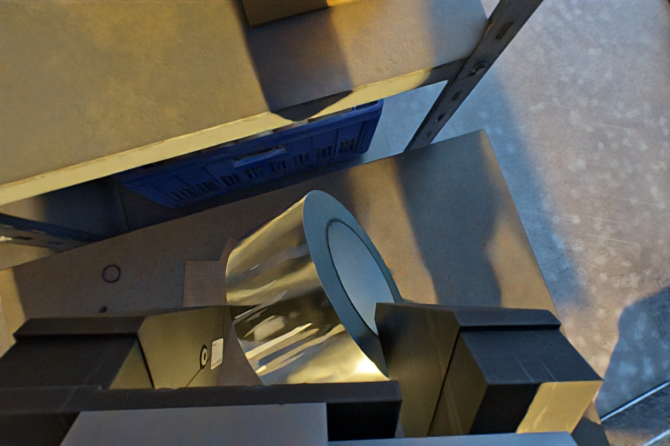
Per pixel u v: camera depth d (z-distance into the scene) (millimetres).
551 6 1417
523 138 1327
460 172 401
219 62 303
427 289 380
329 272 155
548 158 1318
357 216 389
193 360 109
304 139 554
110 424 53
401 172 399
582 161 1322
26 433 57
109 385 63
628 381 1207
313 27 311
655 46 1407
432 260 385
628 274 1263
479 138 409
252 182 663
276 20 308
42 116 290
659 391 1184
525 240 392
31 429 56
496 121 1333
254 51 306
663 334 1236
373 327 220
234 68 302
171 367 91
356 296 238
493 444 58
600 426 366
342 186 394
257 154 623
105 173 313
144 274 371
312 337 145
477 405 71
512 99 1349
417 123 1320
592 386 69
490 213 395
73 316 78
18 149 285
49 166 284
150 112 294
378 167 399
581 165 1319
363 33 312
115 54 300
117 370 66
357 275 238
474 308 93
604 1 1430
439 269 384
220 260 375
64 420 56
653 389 1199
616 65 1388
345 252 233
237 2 312
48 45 299
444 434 87
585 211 1293
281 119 316
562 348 76
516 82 1360
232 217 384
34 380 63
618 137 1342
